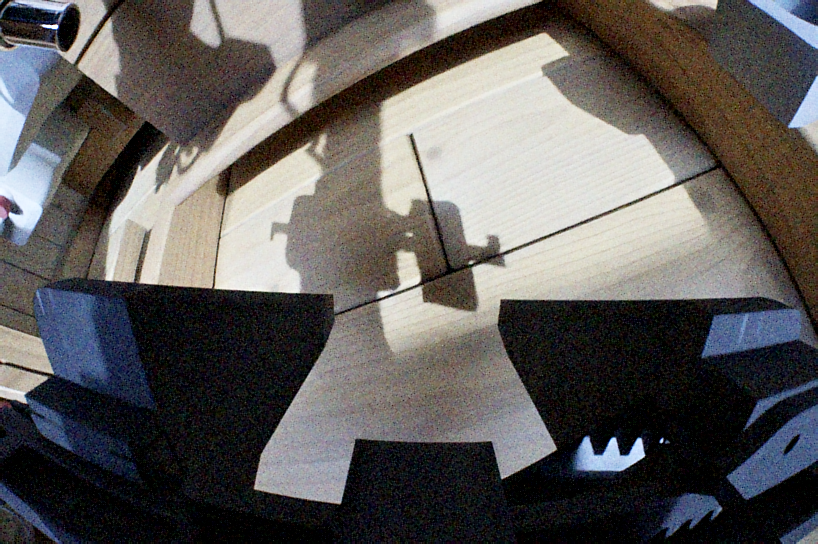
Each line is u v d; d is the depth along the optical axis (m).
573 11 0.238
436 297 0.204
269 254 0.291
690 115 0.159
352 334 0.220
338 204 0.275
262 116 0.202
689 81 0.143
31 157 0.368
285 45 0.217
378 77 0.332
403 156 0.265
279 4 0.187
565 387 0.065
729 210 0.139
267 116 0.201
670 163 0.167
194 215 0.314
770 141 0.098
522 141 0.222
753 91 0.090
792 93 0.069
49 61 0.210
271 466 0.205
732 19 0.080
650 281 0.151
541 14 0.270
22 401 0.156
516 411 0.158
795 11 0.064
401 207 0.244
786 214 0.102
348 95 0.342
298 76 0.202
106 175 0.778
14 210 0.359
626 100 0.196
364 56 0.179
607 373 0.052
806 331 0.096
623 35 0.187
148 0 0.148
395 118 0.289
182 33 0.181
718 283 0.132
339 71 0.185
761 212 0.122
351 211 0.265
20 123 0.232
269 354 0.069
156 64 0.193
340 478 0.182
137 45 0.173
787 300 0.107
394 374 0.196
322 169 0.304
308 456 0.197
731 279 0.128
